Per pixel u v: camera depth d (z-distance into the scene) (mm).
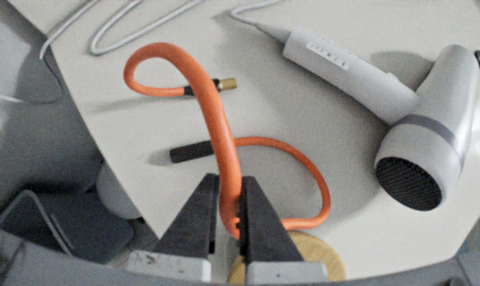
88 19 236
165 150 230
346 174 244
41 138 430
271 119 242
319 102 249
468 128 174
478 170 265
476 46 293
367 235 239
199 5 248
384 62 262
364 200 243
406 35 272
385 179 213
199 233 73
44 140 445
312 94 249
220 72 243
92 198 817
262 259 66
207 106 85
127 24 239
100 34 231
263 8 255
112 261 977
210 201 86
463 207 256
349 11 266
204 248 68
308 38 218
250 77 245
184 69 89
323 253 139
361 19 266
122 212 712
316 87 250
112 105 230
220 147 86
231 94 241
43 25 211
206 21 247
